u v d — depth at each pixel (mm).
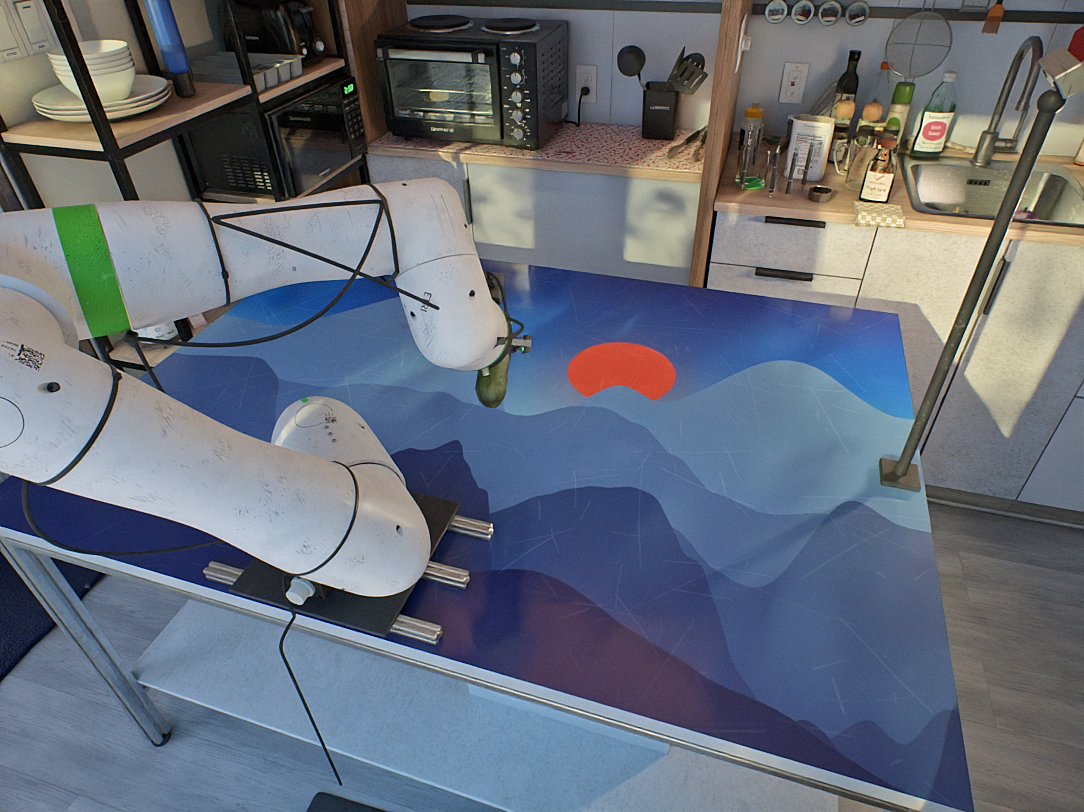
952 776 789
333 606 955
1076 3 1819
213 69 1804
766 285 1918
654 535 1079
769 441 1247
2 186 1473
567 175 2094
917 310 1837
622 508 1125
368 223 752
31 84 1498
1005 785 1528
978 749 1591
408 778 1564
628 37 2178
